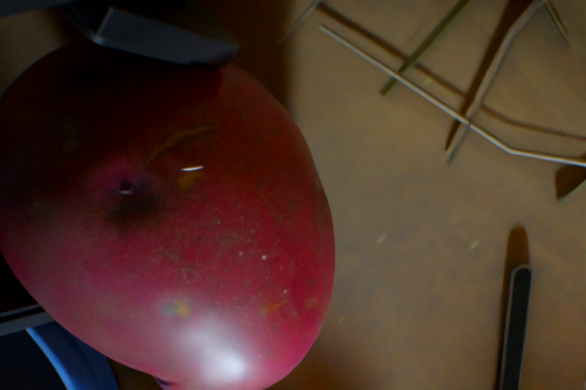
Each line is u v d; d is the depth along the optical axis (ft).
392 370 0.694
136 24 0.331
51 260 0.408
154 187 0.398
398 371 0.694
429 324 0.665
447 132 0.575
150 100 0.397
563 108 0.559
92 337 0.456
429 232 0.620
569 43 0.535
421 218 0.614
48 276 0.417
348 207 0.613
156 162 0.395
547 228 0.611
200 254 0.417
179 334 0.444
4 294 0.477
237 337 0.461
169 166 0.397
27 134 0.397
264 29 0.543
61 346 0.589
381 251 0.631
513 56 0.542
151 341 0.447
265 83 0.564
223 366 0.477
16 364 0.697
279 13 0.537
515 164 0.585
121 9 0.316
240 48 0.552
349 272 0.644
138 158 0.393
